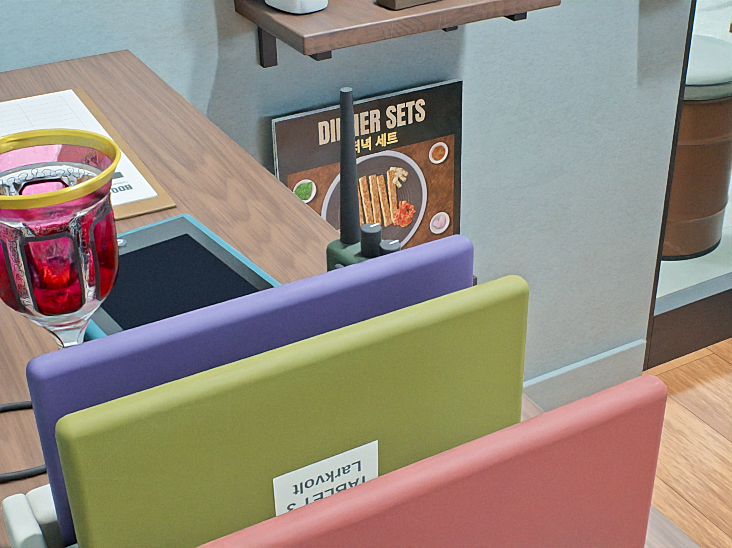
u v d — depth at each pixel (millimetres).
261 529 345
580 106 1720
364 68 1492
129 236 853
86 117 1097
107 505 414
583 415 393
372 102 1486
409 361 459
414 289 502
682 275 2490
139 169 988
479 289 469
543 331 1914
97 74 1221
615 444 406
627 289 1975
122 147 1033
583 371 1996
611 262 1921
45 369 427
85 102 1137
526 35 1604
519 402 506
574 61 1672
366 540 361
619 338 2027
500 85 1622
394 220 1592
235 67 1396
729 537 1766
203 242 842
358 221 627
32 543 464
